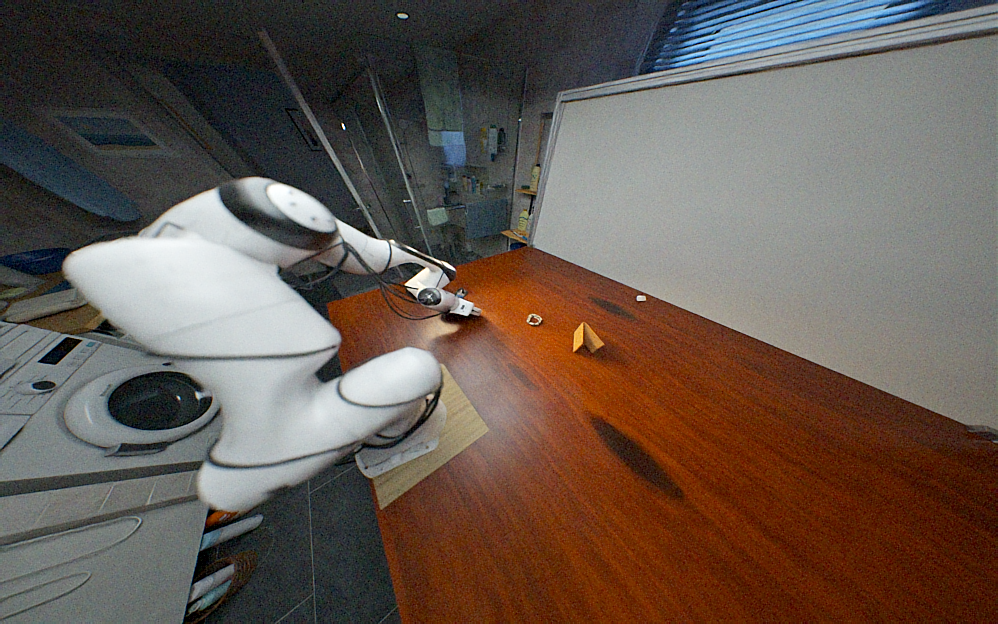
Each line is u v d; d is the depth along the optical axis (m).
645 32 0.778
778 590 0.311
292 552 0.809
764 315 0.666
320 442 0.198
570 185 0.935
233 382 0.168
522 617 0.294
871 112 0.391
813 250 0.526
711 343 0.699
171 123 1.379
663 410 0.523
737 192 0.570
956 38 0.319
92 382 0.689
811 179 0.475
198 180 1.612
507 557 0.337
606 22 0.839
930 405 0.517
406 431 0.321
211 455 0.179
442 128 1.134
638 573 0.324
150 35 1.160
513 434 0.481
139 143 1.365
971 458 0.441
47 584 0.459
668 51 0.788
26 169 1.029
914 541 0.349
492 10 1.076
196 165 1.556
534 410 0.524
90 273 0.136
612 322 0.783
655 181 0.694
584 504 0.387
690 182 0.631
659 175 0.678
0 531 0.431
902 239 0.433
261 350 0.174
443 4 1.029
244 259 0.195
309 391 0.223
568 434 0.480
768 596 0.307
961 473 0.421
